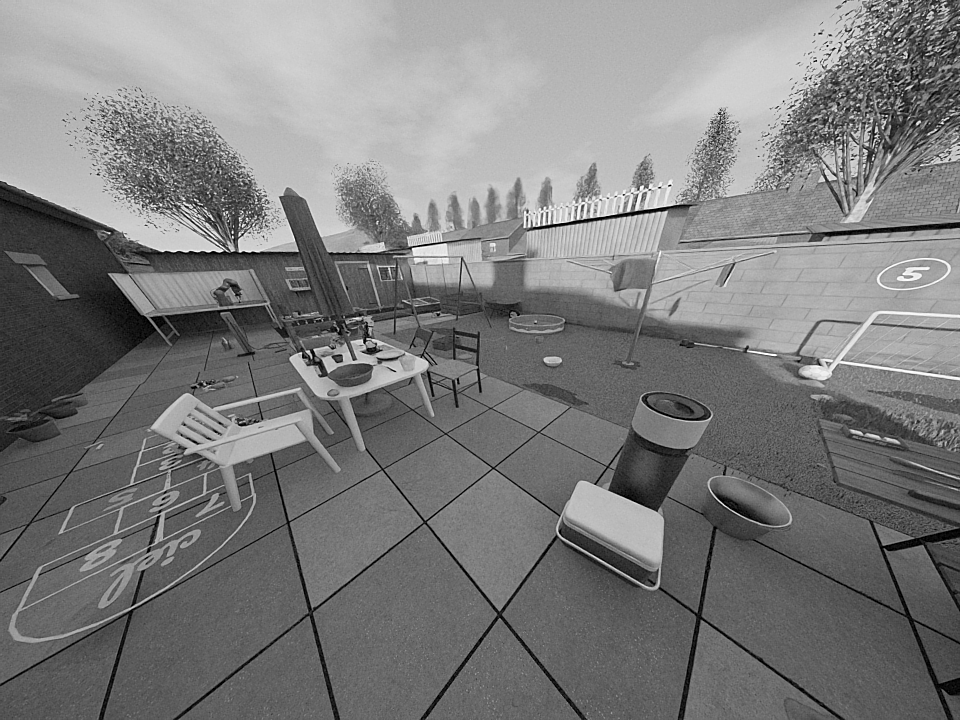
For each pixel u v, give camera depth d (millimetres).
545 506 1417
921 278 2552
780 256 3131
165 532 1354
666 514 1344
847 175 5948
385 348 2518
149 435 2197
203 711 791
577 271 5006
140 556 1242
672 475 1076
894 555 1124
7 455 2014
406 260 9156
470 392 2726
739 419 2100
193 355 4394
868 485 777
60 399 2705
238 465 1810
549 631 934
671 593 1026
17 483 1725
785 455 1706
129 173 7750
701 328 3982
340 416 2376
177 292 5672
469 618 977
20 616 1035
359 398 2692
